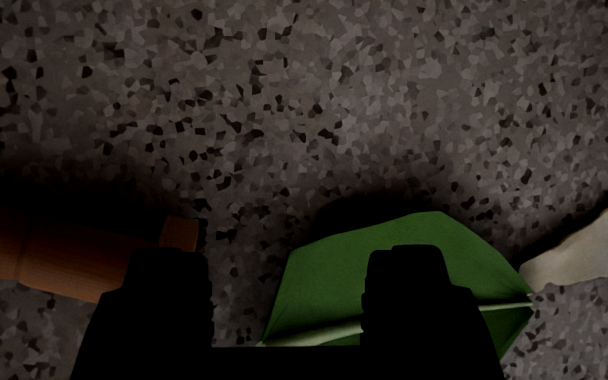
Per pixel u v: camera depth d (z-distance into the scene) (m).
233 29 0.273
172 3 0.265
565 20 0.310
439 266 0.128
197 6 0.268
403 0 0.289
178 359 0.064
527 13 0.305
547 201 0.324
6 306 0.269
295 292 0.284
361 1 0.284
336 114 0.290
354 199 0.299
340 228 0.299
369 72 0.291
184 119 0.274
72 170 0.266
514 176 0.317
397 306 0.119
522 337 0.333
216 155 0.280
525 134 0.315
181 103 0.273
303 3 0.278
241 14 0.273
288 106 0.284
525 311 0.319
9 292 0.268
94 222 0.272
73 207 0.269
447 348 0.066
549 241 0.328
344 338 0.301
